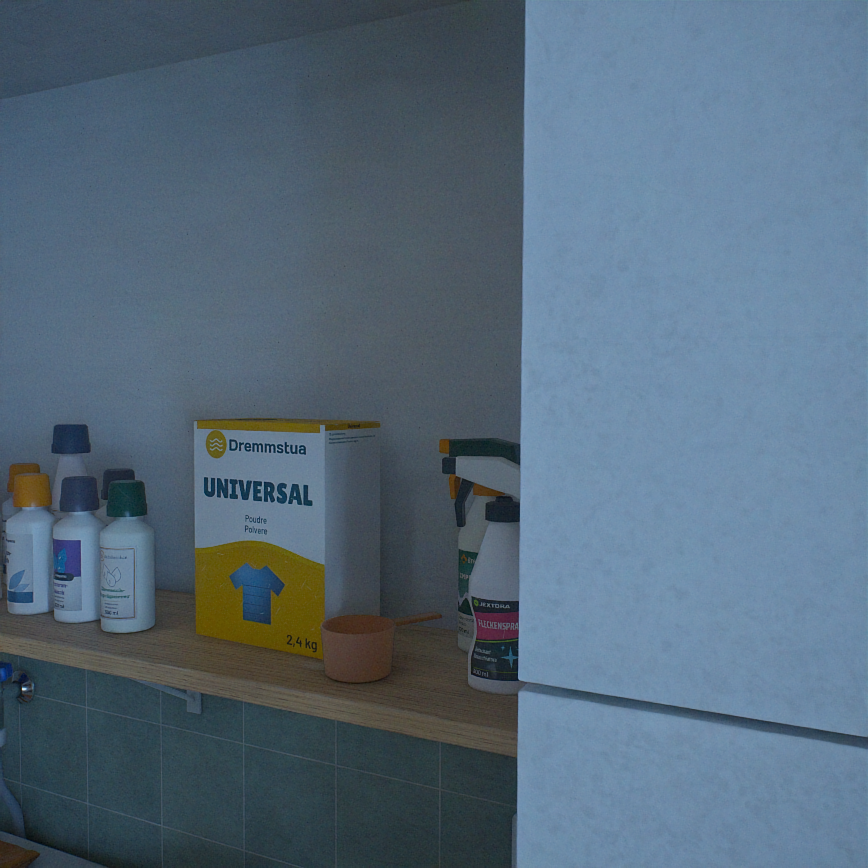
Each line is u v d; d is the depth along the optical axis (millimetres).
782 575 327
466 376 1035
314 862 1151
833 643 320
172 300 1232
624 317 350
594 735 362
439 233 1043
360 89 1083
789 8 318
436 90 1037
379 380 1088
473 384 1031
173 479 1245
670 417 343
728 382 333
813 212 318
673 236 340
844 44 311
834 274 315
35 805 1389
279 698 840
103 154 1279
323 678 866
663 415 344
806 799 327
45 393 1354
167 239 1231
